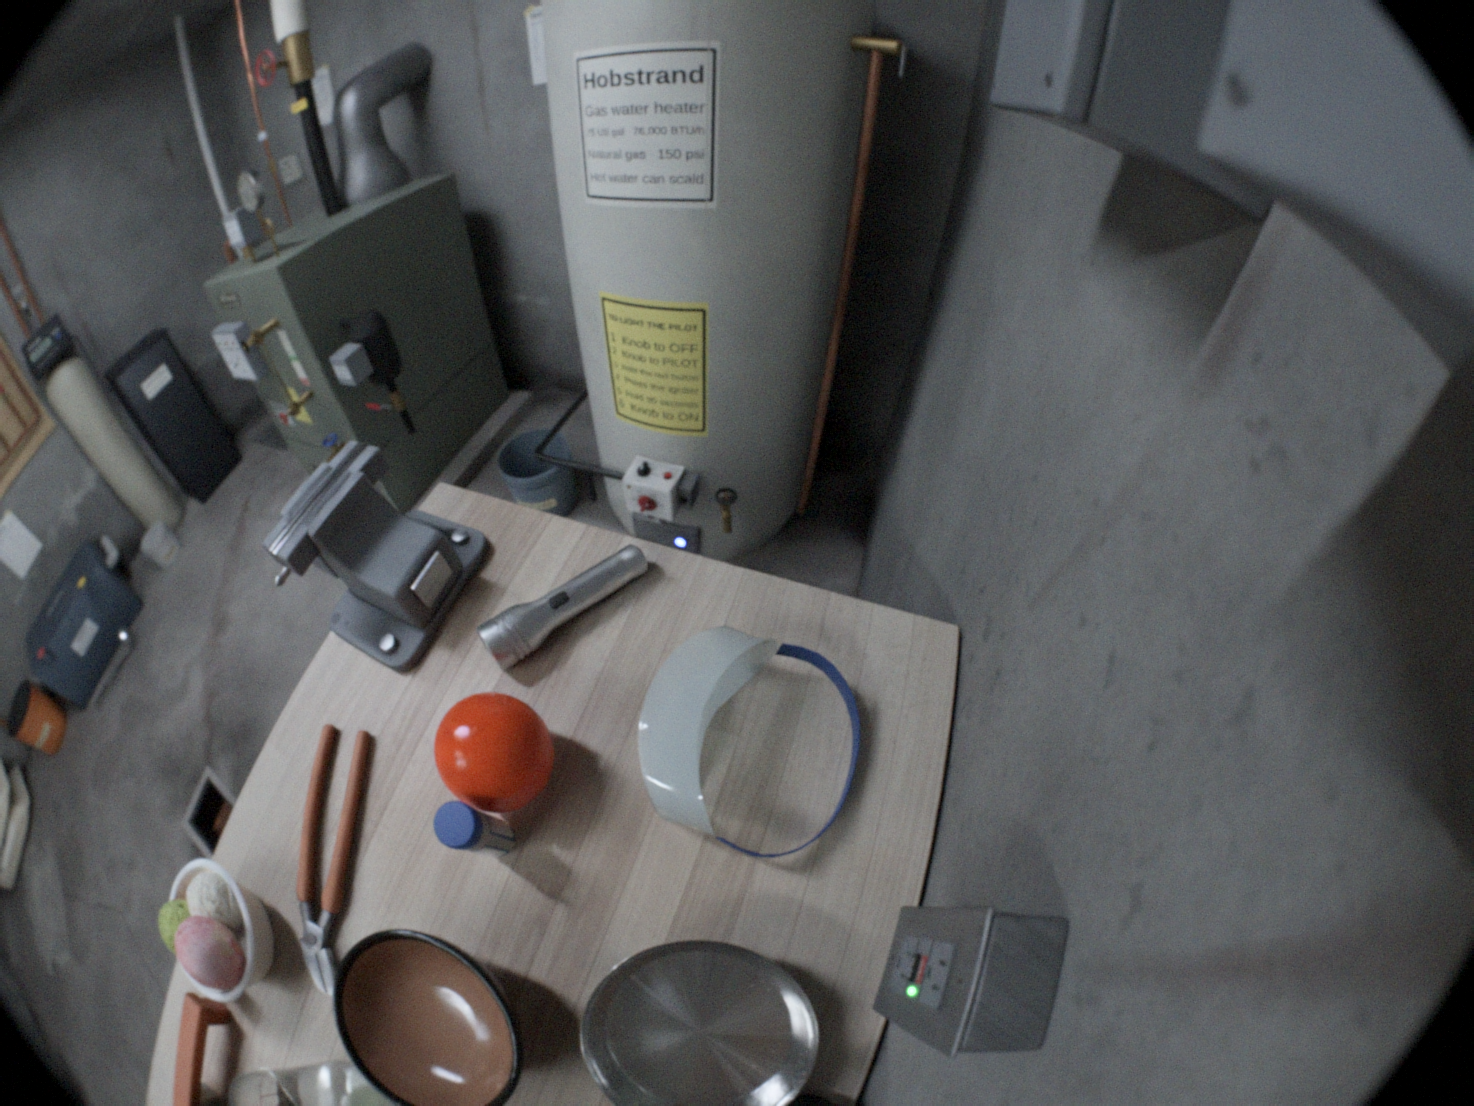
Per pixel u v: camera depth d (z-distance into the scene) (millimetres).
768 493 1397
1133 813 143
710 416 1118
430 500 534
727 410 1111
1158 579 177
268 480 1807
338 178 1044
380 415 1328
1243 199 96
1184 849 106
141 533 1516
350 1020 177
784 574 1565
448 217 1277
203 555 1521
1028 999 128
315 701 375
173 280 1304
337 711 372
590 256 883
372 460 404
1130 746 163
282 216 1629
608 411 1214
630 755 375
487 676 409
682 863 324
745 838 337
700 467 1243
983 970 140
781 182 727
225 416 1947
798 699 408
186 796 913
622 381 1094
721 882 316
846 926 294
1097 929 129
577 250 903
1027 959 140
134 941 508
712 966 268
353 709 376
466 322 1571
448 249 1343
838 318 1004
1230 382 134
